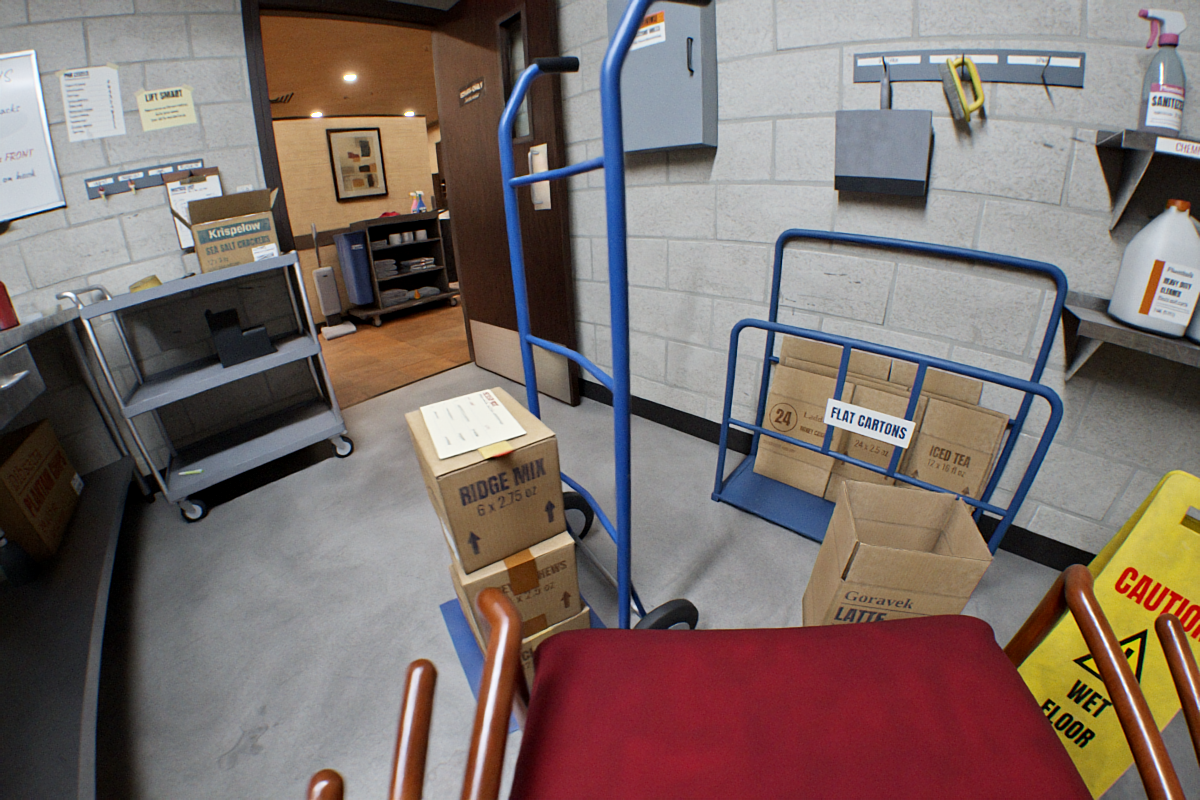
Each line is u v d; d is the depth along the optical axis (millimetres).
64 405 1143
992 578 934
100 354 964
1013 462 941
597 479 1541
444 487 568
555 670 465
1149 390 635
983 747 288
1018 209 750
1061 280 713
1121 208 551
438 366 2741
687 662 444
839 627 476
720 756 340
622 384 575
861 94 900
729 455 1631
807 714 365
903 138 828
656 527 1294
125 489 1138
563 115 1609
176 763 587
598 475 1563
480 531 629
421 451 634
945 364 771
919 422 1064
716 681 416
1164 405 613
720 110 1187
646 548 1216
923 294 997
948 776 274
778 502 1310
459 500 589
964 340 956
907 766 294
